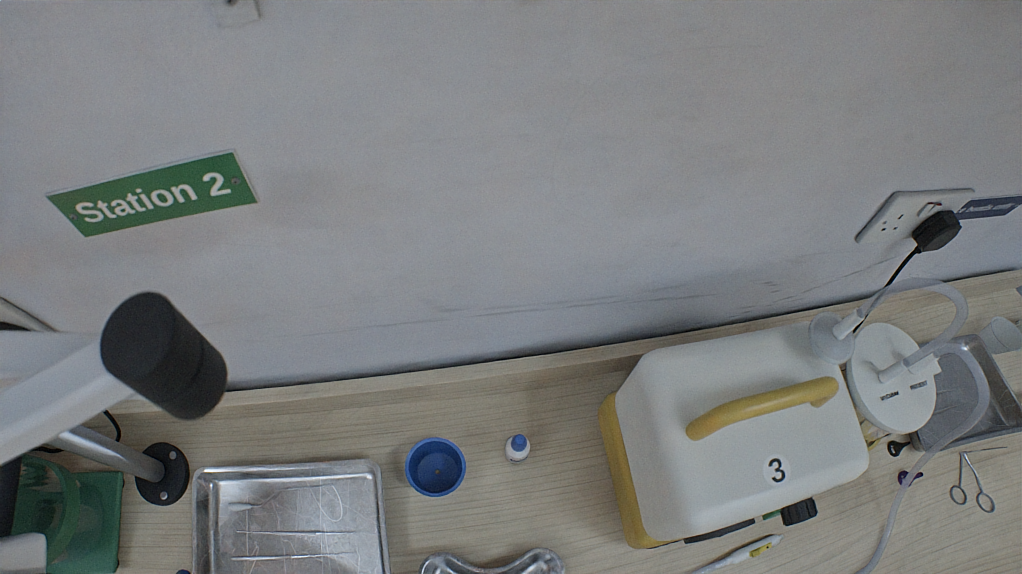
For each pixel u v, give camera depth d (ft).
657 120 1.018
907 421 1.286
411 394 1.872
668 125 1.034
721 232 1.444
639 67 0.889
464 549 1.677
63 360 0.542
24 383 0.521
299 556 1.602
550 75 0.883
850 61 0.897
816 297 2.046
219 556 1.585
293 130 0.885
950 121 1.097
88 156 0.792
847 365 1.413
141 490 1.642
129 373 0.534
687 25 0.810
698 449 1.247
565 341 1.948
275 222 1.096
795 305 2.076
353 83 0.825
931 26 0.820
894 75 0.937
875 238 1.578
